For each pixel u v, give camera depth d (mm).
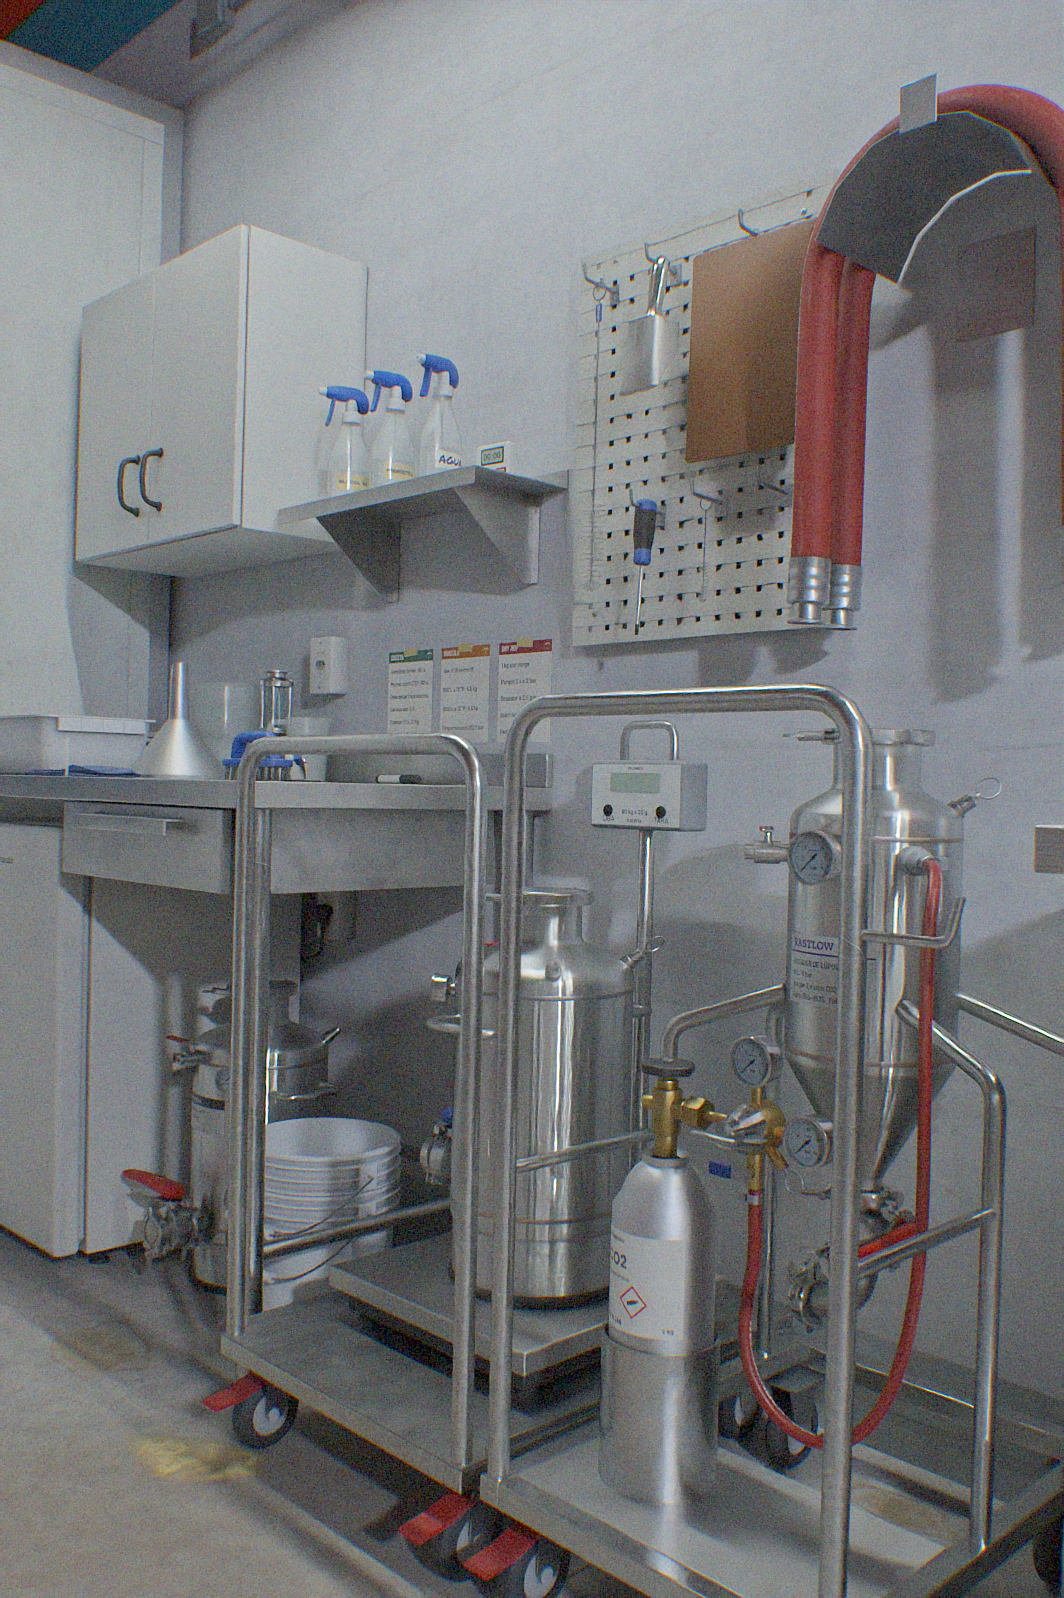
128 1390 2014
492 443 2484
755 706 1241
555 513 2365
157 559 2963
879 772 1546
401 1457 1567
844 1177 1164
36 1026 2503
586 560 2207
